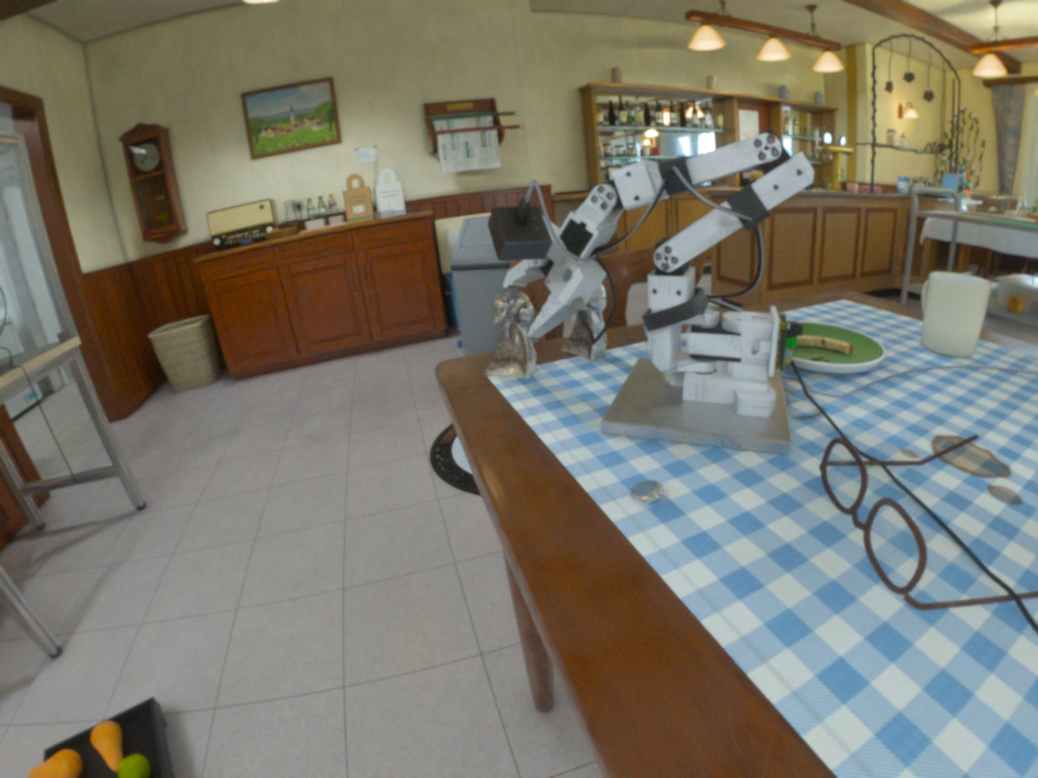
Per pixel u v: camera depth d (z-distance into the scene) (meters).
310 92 2.825
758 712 0.160
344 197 3.017
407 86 3.016
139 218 2.655
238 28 2.495
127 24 2.162
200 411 2.554
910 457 0.297
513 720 0.831
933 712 0.135
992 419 0.320
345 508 1.565
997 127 3.819
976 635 0.158
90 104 2.321
